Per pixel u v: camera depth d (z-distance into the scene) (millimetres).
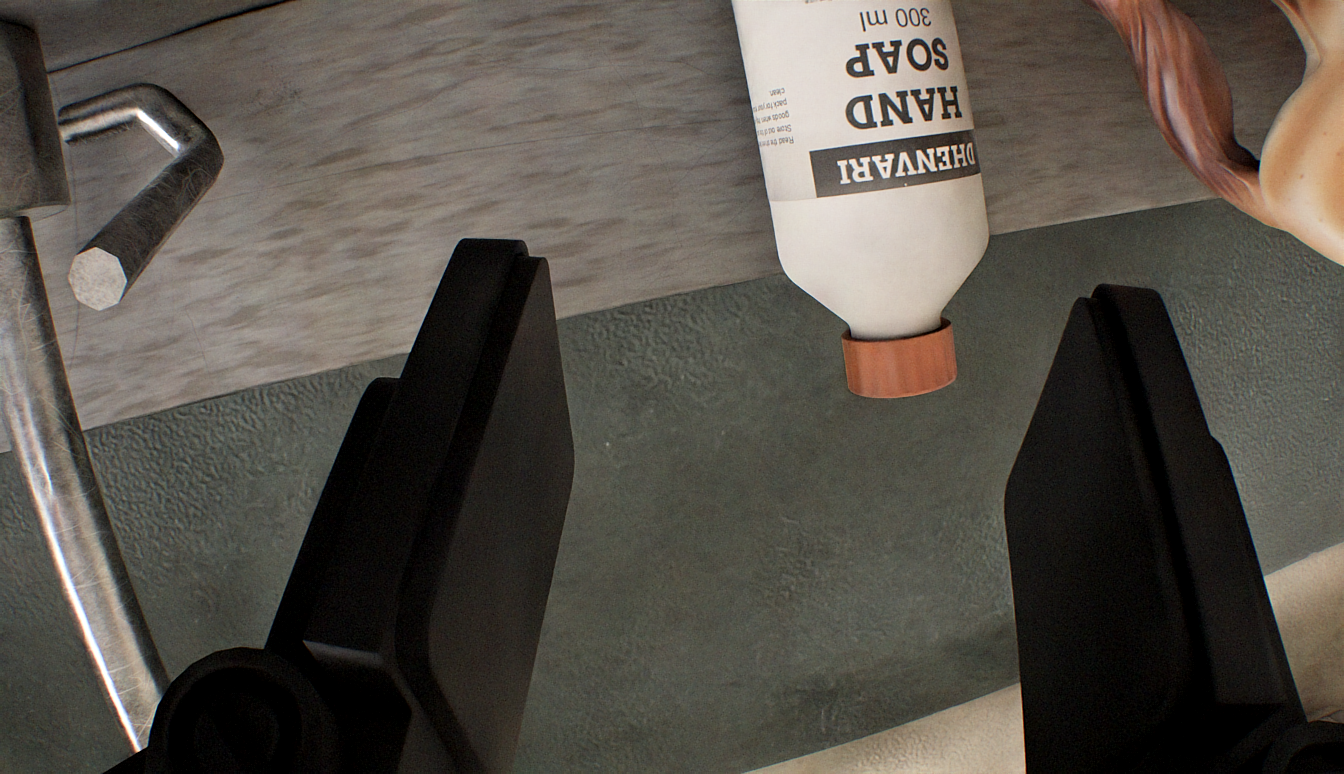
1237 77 317
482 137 275
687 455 329
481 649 65
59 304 260
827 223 229
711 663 348
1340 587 414
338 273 276
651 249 291
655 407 324
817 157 225
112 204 257
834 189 225
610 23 274
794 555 345
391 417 62
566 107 278
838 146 221
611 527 330
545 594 86
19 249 205
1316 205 179
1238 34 313
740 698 354
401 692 54
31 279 209
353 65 263
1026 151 307
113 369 268
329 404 304
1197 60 208
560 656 337
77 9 198
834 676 360
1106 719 57
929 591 359
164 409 274
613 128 282
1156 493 57
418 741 57
